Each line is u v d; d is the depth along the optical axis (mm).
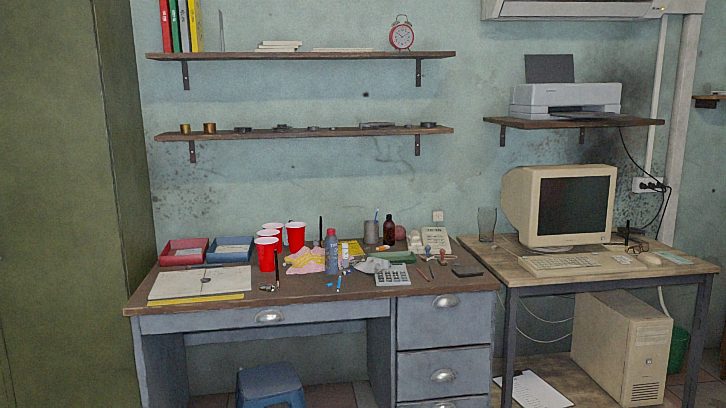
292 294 1781
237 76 2194
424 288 1824
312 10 2178
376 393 2295
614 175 2057
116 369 1936
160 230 2293
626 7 2199
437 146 2389
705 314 2039
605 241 2118
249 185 2305
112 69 1820
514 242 2327
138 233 2038
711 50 2477
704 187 2639
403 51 2052
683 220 2665
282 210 2351
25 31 1643
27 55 1659
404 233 2347
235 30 2153
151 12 2092
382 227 2438
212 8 2121
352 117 2303
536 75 2343
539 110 2130
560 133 2461
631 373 2138
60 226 1792
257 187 2312
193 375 2469
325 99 2268
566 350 2740
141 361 1765
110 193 1791
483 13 2246
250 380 2111
